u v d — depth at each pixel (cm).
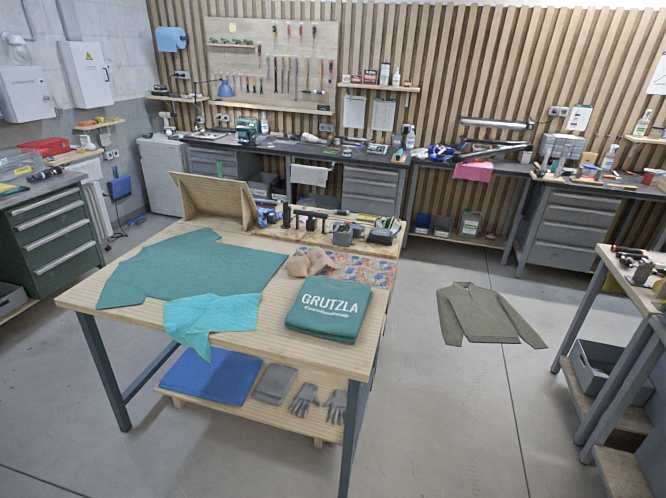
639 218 337.9
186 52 378.2
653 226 339.2
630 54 286.2
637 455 168.1
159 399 204.6
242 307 141.0
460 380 226.0
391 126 358.2
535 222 304.4
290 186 349.3
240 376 203.8
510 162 328.7
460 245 382.8
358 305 141.6
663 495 149.2
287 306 145.1
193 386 196.3
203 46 372.3
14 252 231.3
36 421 189.9
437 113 343.5
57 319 257.5
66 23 291.4
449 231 365.8
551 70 305.4
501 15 297.4
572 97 308.9
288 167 340.5
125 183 374.0
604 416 169.5
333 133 362.8
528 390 221.6
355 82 339.0
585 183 281.9
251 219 204.3
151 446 181.0
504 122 330.5
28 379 212.4
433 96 336.4
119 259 169.7
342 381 206.3
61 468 170.0
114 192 363.6
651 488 156.3
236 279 159.0
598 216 289.4
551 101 314.1
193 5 355.1
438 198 378.9
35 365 221.4
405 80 329.1
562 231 302.0
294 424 181.8
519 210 322.2
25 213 228.0
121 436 184.9
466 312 283.2
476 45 309.9
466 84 326.3
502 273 337.9
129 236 367.7
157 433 187.1
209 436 186.9
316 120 375.1
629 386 155.6
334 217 221.7
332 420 184.6
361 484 169.8
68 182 247.2
